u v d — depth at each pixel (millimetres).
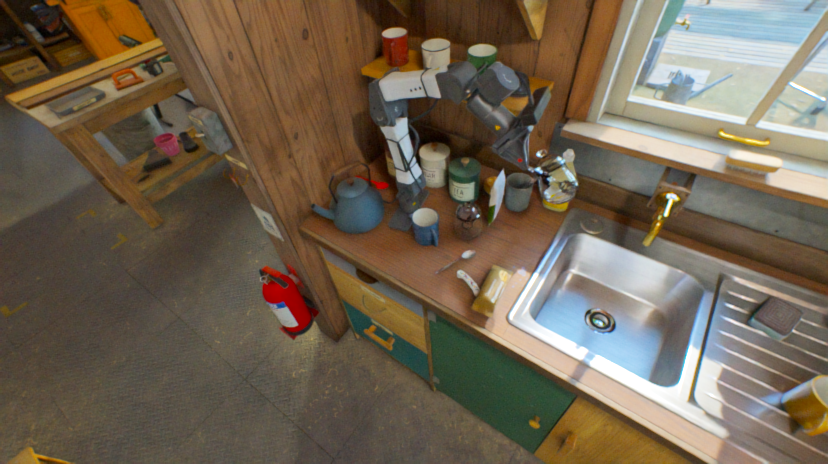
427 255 1154
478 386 1349
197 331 2070
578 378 876
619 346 1088
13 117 3925
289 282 1486
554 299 1206
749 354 886
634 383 856
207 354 1973
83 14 3960
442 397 1731
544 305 1195
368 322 1646
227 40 903
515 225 1205
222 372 1900
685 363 877
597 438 1056
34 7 3926
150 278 2350
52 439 1763
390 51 1165
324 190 1404
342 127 1346
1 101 4191
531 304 1026
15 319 2231
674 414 811
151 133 2968
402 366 1845
